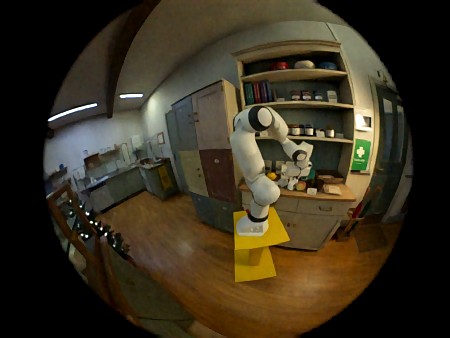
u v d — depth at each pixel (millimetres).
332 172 776
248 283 642
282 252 920
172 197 2433
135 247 953
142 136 3084
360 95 387
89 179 1399
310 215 680
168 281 613
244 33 711
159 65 1146
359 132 548
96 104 1025
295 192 721
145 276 432
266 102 801
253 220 559
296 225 776
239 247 499
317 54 423
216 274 777
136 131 2842
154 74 1352
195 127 965
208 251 1090
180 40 733
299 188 706
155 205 2100
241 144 399
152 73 1291
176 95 1654
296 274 589
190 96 870
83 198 1121
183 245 1167
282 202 788
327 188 611
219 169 997
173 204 2147
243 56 670
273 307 320
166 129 2103
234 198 1017
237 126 448
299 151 541
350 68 307
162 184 2275
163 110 1999
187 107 943
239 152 416
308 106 696
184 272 772
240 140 395
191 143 1070
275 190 414
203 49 1056
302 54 511
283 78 714
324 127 738
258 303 401
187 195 2493
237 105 917
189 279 692
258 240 525
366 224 568
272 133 478
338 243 665
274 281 599
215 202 1192
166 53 911
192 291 552
